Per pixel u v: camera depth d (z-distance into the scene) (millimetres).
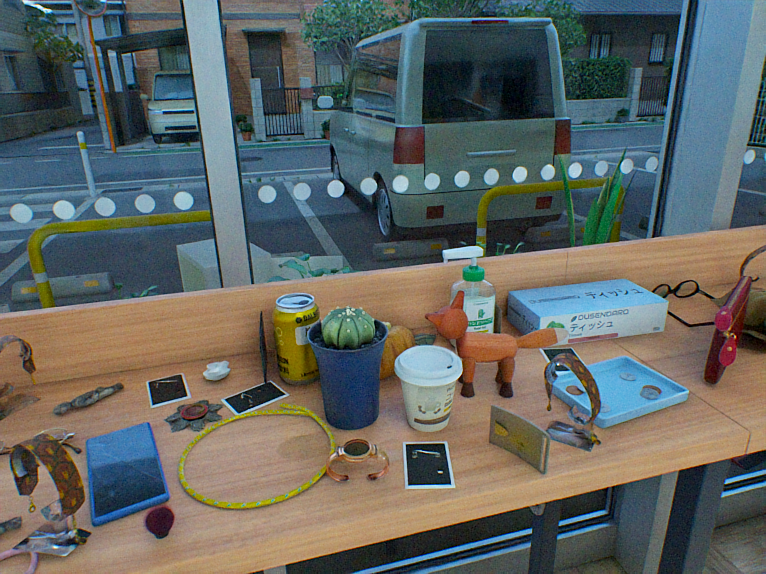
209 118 885
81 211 6205
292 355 748
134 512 548
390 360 771
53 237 5139
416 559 1423
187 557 496
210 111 882
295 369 756
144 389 775
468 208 4081
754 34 975
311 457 624
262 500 554
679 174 1160
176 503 561
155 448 633
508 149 4034
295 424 685
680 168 1155
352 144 5352
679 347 847
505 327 933
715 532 1628
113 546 510
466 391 729
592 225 1505
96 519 531
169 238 4992
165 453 638
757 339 865
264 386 770
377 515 538
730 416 674
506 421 613
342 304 884
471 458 614
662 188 1210
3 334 761
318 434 664
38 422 705
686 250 1036
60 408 713
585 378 610
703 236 1036
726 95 1029
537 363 813
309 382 774
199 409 709
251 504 549
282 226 5293
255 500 562
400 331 799
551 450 623
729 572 1497
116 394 764
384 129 4191
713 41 1042
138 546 509
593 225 1505
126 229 5358
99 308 784
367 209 5889
